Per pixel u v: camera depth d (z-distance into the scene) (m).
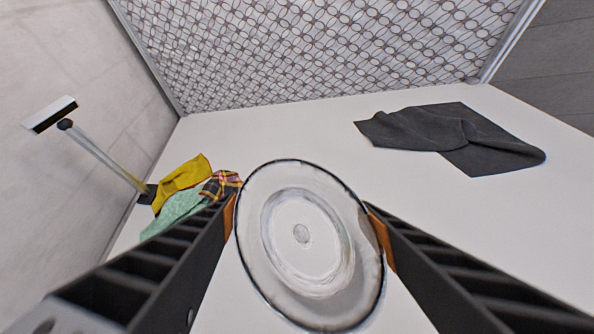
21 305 0.335
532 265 0.249
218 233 0.096
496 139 0.373
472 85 0.500
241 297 0.313
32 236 0.361
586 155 0.319
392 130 0.455
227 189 0.449
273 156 0.520
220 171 0.503
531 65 0.522
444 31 0.450
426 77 0.530
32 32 0.403
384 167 0.406
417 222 0.319
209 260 0.082
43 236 0.376
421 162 0.390
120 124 0.587
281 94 0.672
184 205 0.451
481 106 0.446
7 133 0.347
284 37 0.535
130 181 0.481
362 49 0.514
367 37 0.492
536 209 0.288
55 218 0.399
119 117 0.586
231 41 0.575
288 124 0.601
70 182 0.434
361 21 0.470
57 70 0.439
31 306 0.347
